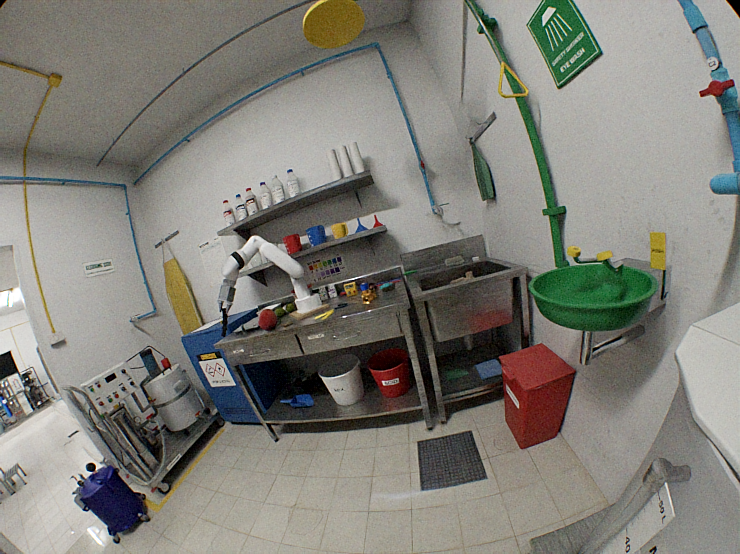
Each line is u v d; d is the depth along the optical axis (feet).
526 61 1.521
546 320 2.989
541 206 2.469
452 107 3.938
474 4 1.480
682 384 0.297
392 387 4.142
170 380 4.460
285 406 4.823
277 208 4.327
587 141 1.345
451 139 4.281
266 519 2.603
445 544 1.833
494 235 4.290
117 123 3.210
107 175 4.182
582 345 1.344
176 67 2.853
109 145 3.649
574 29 0.781
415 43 3.700
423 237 4.902
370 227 4.985
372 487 3.031
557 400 2.437
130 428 3.011
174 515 2.472
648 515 0.195
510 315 3.477
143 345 5.020
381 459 3.583
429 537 1.991
